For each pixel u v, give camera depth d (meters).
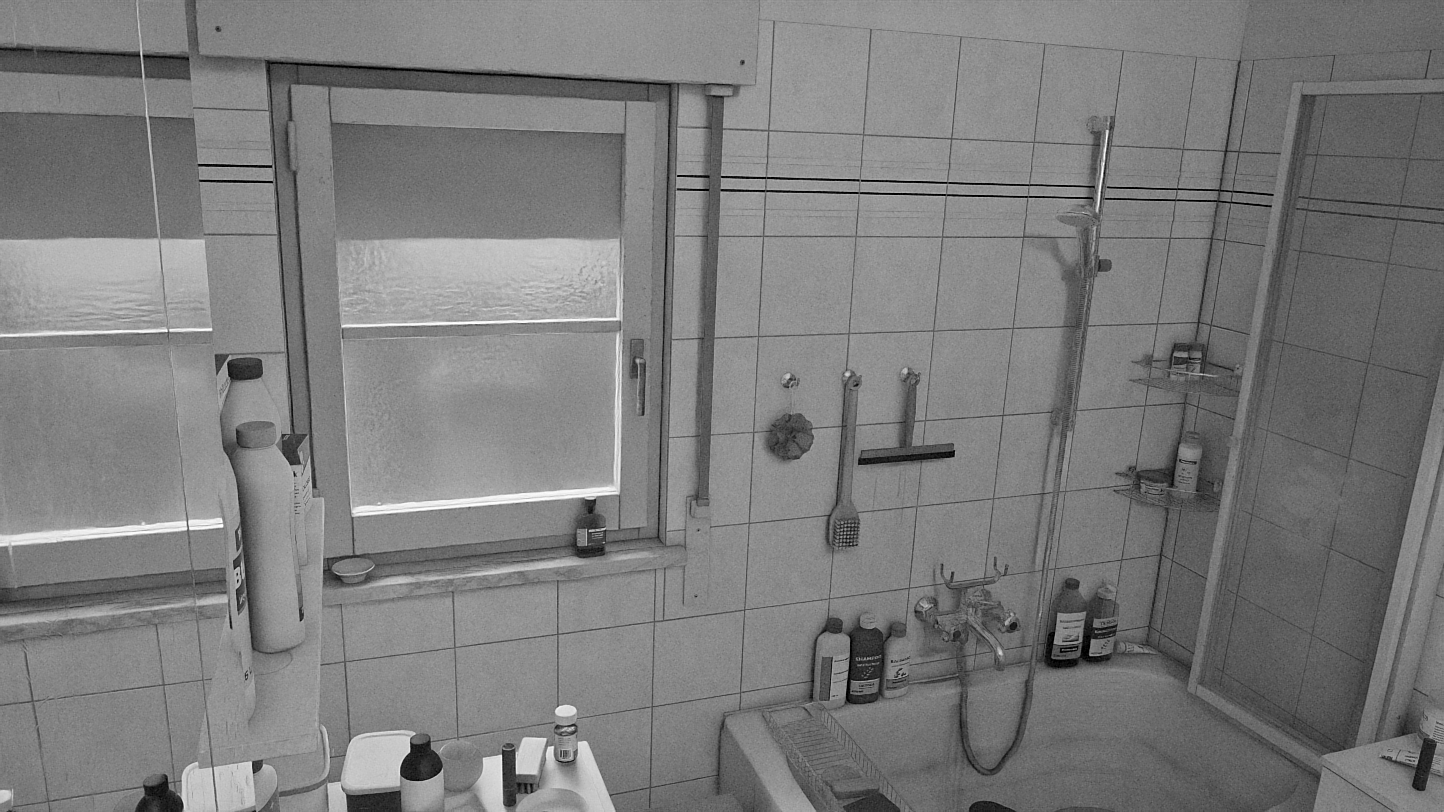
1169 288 2.390
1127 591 2.592
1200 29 2.244
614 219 1.940
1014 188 2.174
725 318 2.020
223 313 1.704
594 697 2.135
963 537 2.365
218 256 1.679
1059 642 2.487
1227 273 2.359
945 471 2.299
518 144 1.845
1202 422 2.452
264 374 1.750
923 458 2.226
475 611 1.994
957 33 2.045
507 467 1.991
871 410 2.191
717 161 1.900
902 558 2.319
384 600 1.925
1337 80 2.071
